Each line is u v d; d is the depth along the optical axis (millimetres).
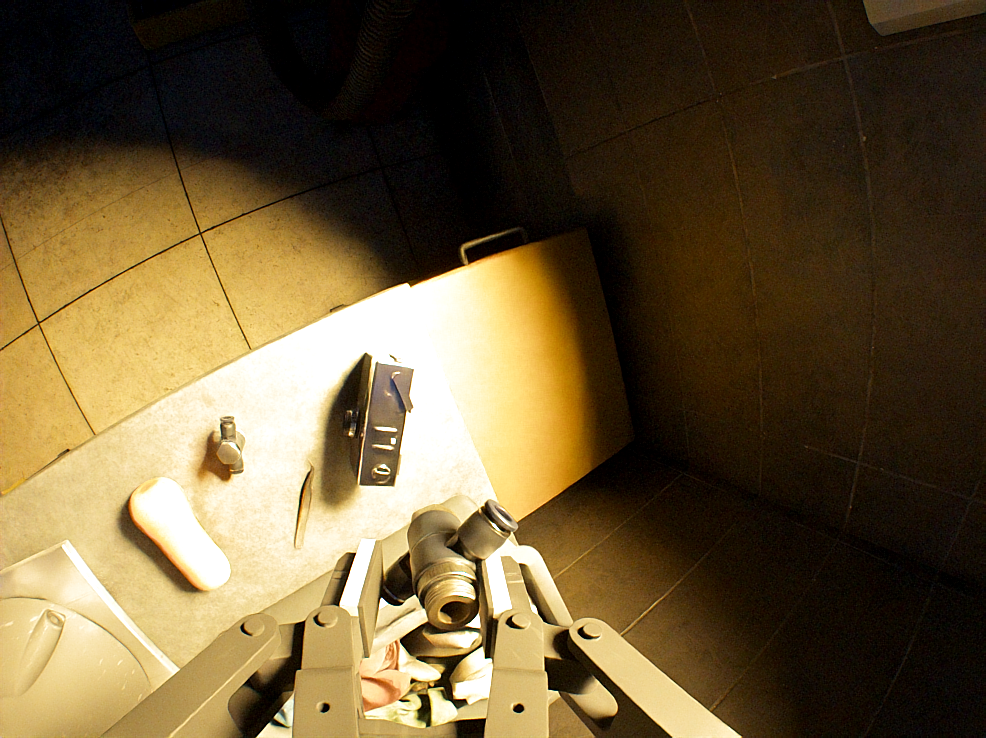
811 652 413
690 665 480
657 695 69
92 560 258
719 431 763
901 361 390
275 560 368
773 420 630
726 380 692
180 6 568
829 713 325
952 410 341
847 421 498
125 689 239
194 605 323
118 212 734
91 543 257
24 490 212
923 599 378
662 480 889
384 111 930
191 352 933
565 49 602
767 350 586
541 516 917
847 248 400
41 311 656
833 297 448
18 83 440
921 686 281
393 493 426
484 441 762
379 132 1070
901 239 332
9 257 565
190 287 897
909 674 305
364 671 317
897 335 384
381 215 1140
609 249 803
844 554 523
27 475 676
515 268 721
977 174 220
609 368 891
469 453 466
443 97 1024
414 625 300
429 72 1012
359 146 1052
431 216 1221
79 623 231
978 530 329
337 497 394
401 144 1114
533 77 708
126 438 272
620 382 918
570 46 589
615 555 736
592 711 82
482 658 429
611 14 485
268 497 355
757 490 729
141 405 873
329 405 373
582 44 567
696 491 815
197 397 305
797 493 637
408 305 395
